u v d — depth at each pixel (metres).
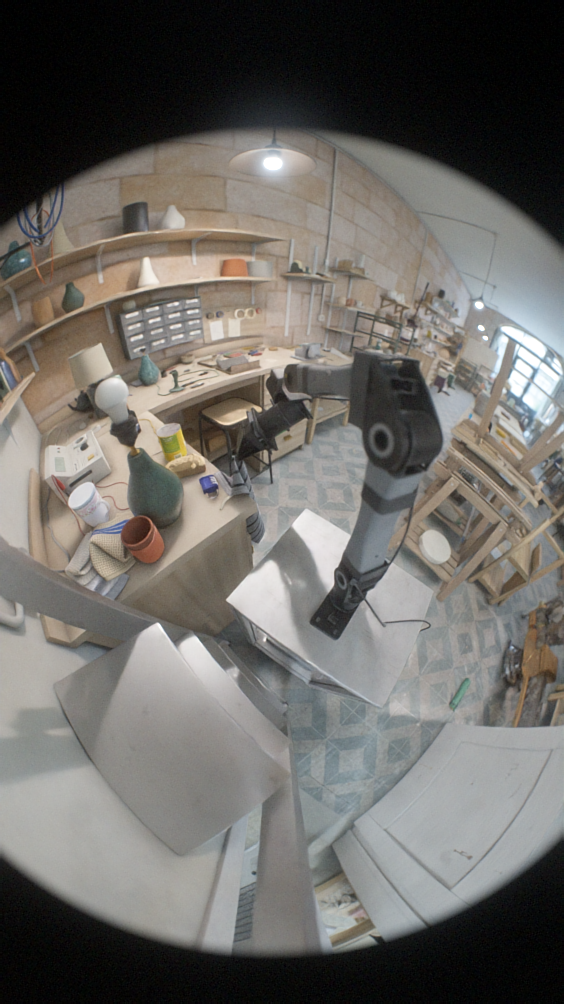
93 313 0.622
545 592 1.348
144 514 0.455
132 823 0.130
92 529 0.533
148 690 0.308
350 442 2.237
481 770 0.405
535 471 2.698
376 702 0.386
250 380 1.190
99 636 0.476
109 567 0.455
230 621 1.251
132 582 0.464
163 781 0.209
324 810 0.693
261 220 0.553
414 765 0.790
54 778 0.102
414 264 1.352
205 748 0.269
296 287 1.239
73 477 0.539
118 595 0.445
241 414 1.259
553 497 2.159
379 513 0.275
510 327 2.709
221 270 0.846
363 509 0.304
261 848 0.128
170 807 0.179
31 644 0.258
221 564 0.720
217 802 0.206
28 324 0.372
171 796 0.194
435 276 1.682
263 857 0.107
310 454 2.085
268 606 0.497
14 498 0.418
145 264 0.506
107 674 0.300
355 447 2.195
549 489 2.458
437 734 0.888
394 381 0.215
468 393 4.571
